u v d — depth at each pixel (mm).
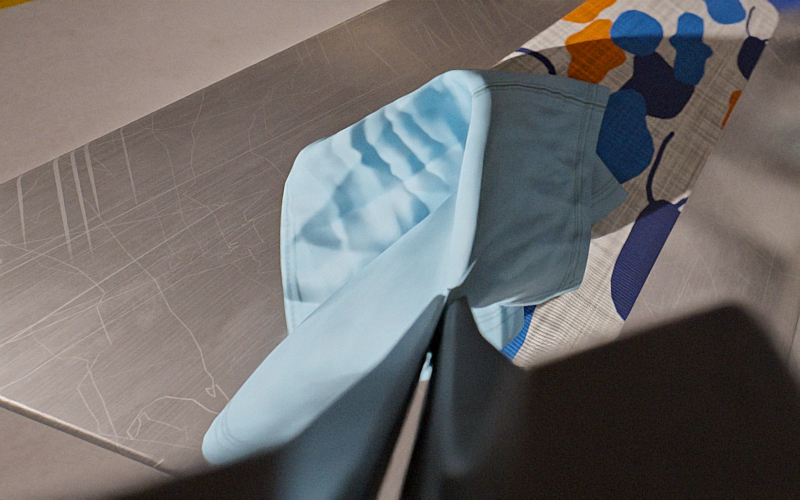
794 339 191
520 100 150
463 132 168
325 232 133
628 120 221
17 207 109
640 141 216
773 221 229
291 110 151
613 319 160
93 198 116
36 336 99
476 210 92
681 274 185
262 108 147
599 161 189
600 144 203
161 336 107
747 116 272
